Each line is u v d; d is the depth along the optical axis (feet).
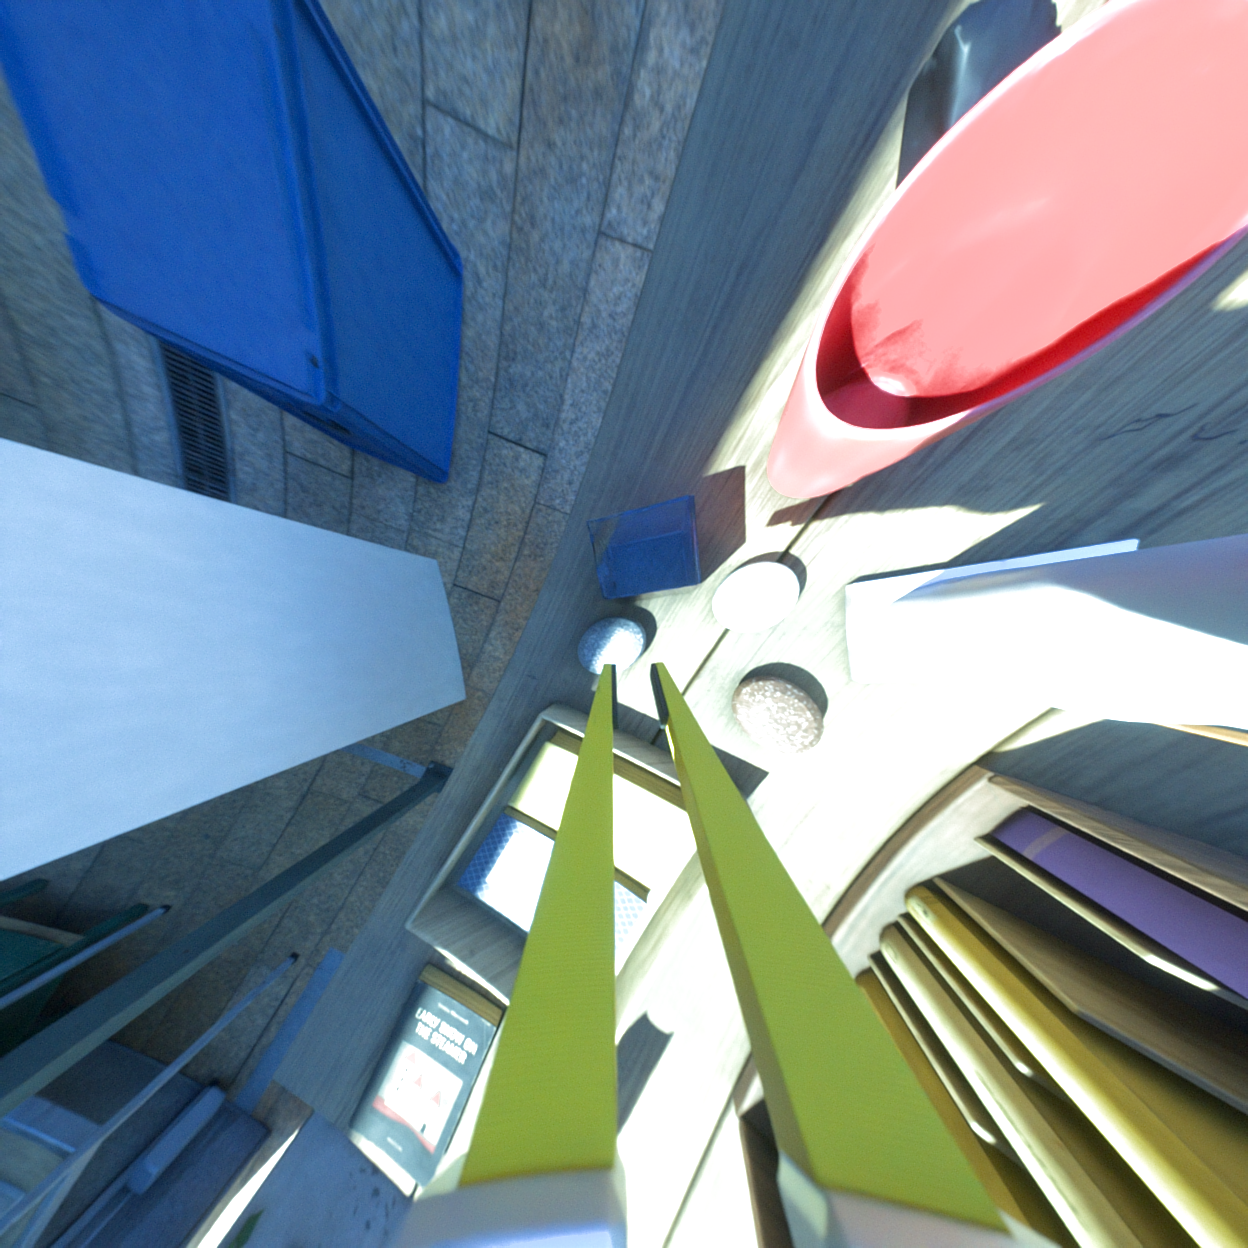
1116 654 0.471
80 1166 4.467
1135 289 0.531
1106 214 0.565
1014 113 0.520
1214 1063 0.762
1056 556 0.753
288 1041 5.616
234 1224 4.657
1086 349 0.508
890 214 0.527
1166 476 0.751
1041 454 0.766
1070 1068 0.717
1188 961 0.719
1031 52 0.598
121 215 2.633
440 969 1.427
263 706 2.440
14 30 2.547
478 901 1.326
